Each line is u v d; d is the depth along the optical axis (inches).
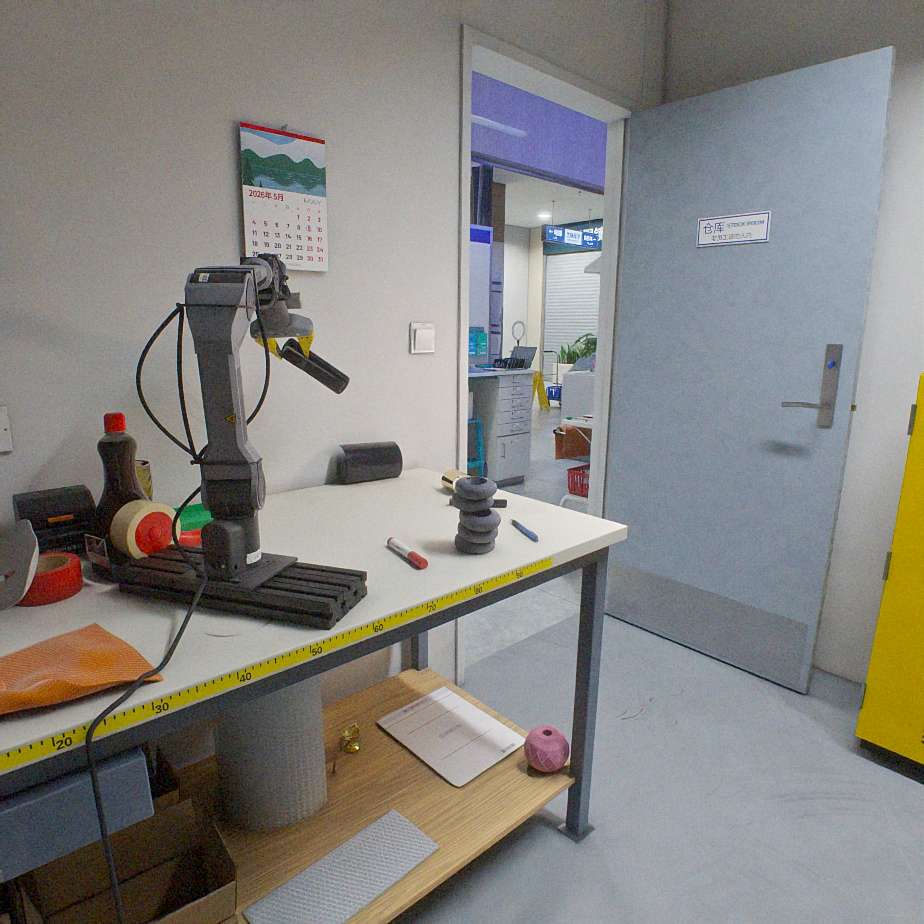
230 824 49.78
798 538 77.39
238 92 50.83
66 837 25.22
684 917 48.61
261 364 56.53
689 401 86.22
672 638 93.59
